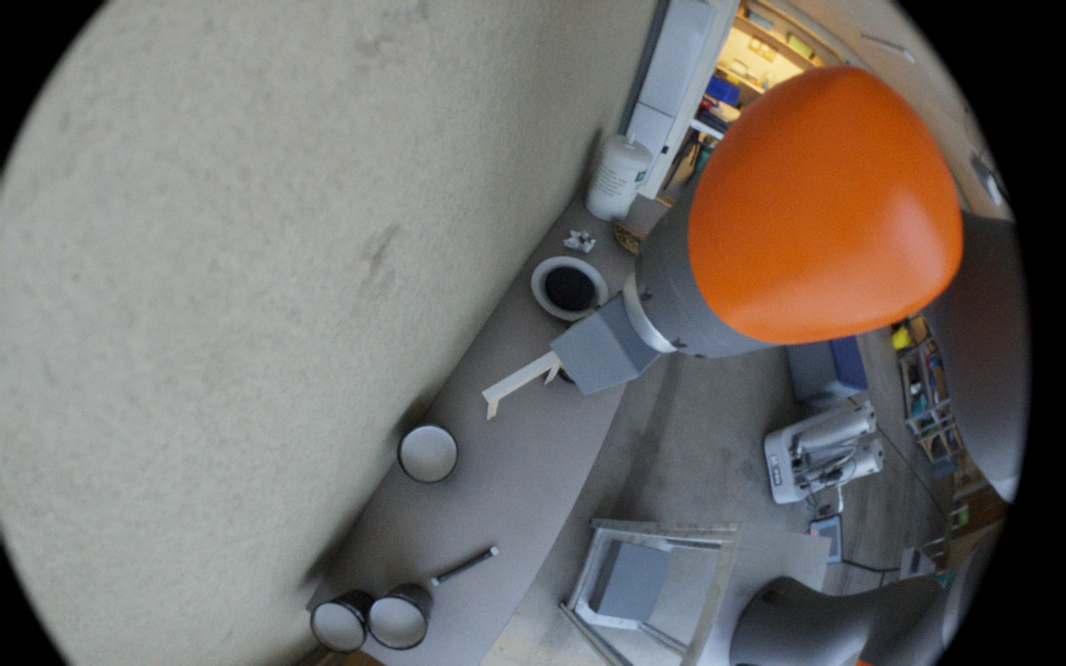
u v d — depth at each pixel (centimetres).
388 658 35.1
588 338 23.5
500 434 52.3
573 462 51.1
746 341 14.5
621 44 42.8
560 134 43.3
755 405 161.4
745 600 40.2
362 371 28.1
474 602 40.8
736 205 10.5
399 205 21.1
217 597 16.1
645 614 94.0
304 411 22.1
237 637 19.5
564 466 50.8
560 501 48.4
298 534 28.1
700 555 125.4
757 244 10.2
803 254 8.5
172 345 9.6
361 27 9.2
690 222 13.8
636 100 77.9
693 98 88.9
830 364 134.5
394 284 26.2
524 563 44.0
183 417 11.3
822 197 6.7
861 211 5.5
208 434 13.4
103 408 6.3
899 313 5.9
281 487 22.5
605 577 104.6
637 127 83.7
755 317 12.4
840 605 21.7
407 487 47.6
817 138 5.8
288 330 17.1
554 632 109.8
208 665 13.8
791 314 10.6
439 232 28.5
